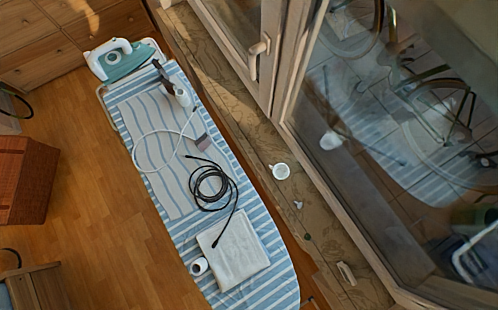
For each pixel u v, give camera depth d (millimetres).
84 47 2002
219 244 891
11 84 1933
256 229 923
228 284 849
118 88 1098
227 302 856
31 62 1875
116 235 1758
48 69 1993
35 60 1879
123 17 1969
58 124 2005
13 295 1313
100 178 1875
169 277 1677
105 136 1971
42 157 1778
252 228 905
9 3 1512
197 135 1030
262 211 941
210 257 880
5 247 1744
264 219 932
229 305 853
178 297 1642
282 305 851
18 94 2087
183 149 1014
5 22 1581
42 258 1720
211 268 868
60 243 1747
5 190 1556
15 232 1772
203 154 1007
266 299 857
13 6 1535
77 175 1884
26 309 1333
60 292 1582
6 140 1634
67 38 1871
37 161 1734
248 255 880
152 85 1100
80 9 1753
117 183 1863
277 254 897
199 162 997
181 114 1058
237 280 853
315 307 1616
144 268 1695
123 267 1698
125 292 1654
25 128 1998
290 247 1721
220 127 1981
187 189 967
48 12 1663
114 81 1117
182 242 913
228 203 944
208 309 1620
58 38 1836
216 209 939
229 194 960
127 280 1675
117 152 1932
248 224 908
